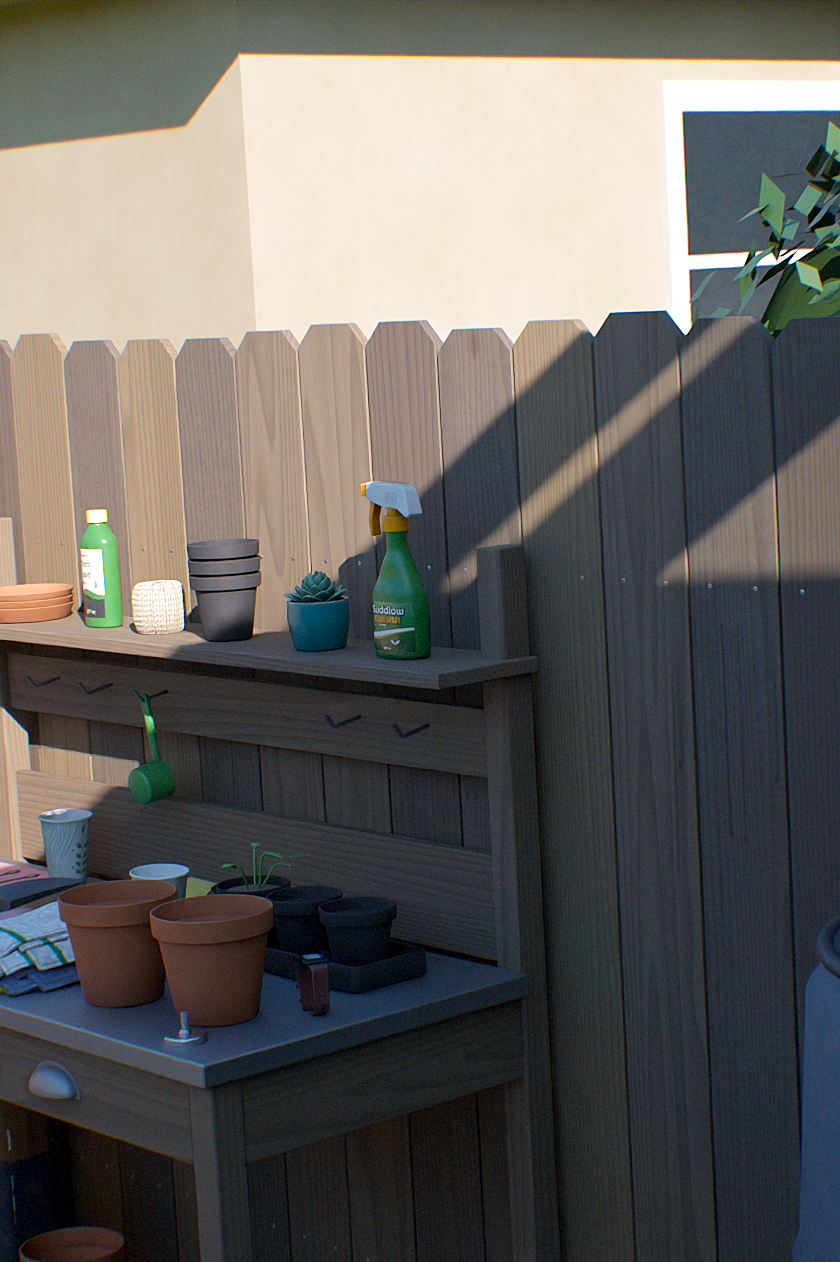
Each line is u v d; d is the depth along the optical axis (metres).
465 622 3.627
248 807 4.035
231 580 3.776
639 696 3.402
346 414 3.757
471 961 3.703
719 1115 3.388
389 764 3.787
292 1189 4.071
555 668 3.509
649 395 3.326
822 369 3.118
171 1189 4.310
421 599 3.518
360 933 3.495
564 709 3.506
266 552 3.928
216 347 3.956
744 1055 3.344
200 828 4.046
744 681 3.267
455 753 3.598
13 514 4.409
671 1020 3.430
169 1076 3.241
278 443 3.876
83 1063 3.418
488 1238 3.748
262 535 3.930
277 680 3.946
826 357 3.112
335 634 3.651
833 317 3.097
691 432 3.282
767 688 3.241
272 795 3.988
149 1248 4.378
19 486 4.387
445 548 3.639
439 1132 3.798
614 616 3.417
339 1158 3.976
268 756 3.984
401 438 3.677
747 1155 3.361
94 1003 3.472
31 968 3.579
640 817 3.427
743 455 3.224
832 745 3.177
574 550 3.456
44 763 4.432
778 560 3.209
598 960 3.516
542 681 3.530
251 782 4.022
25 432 4.354
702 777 3.339
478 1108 3.737
